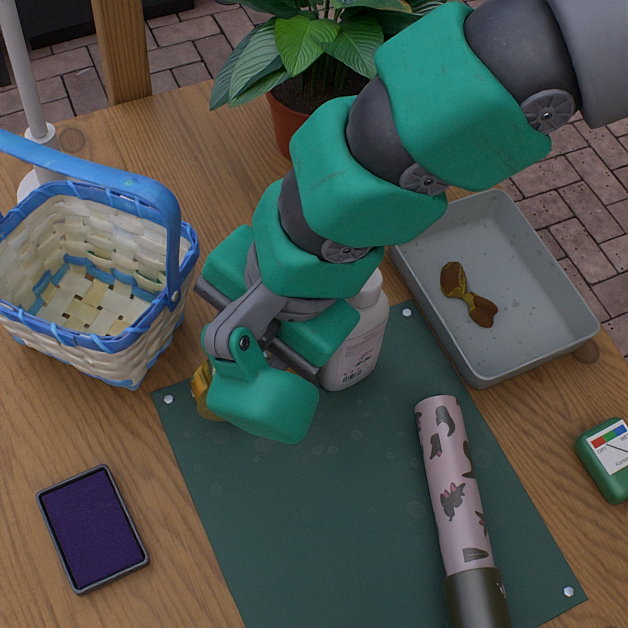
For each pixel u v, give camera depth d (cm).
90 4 223.3
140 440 71.1
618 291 198.3
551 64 36.7
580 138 227.4
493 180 42.4
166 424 71.8
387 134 40.7
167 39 238.7
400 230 45.5
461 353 73.0
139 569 64.4
